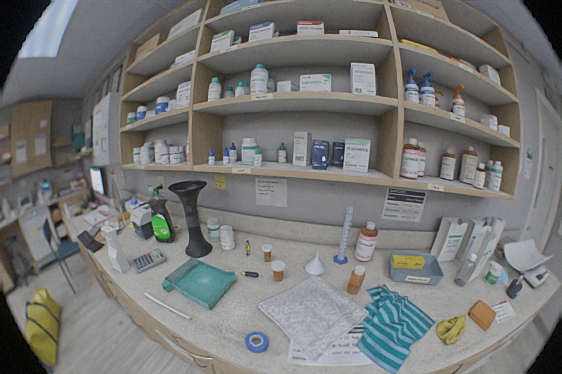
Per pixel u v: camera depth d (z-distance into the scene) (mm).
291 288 493
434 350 190
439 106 452
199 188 559
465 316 219
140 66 601
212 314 370
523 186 364
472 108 428
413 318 318
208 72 567
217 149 743
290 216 795
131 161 824
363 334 305
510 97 199
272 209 808
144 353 548
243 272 546
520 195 386
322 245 757
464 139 487
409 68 433
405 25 346
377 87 552
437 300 350
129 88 666
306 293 450
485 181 452
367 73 409
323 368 234
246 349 281
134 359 452
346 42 379
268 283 521
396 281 489
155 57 574
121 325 668
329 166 633
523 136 299
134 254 537
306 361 255
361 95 408
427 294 390
